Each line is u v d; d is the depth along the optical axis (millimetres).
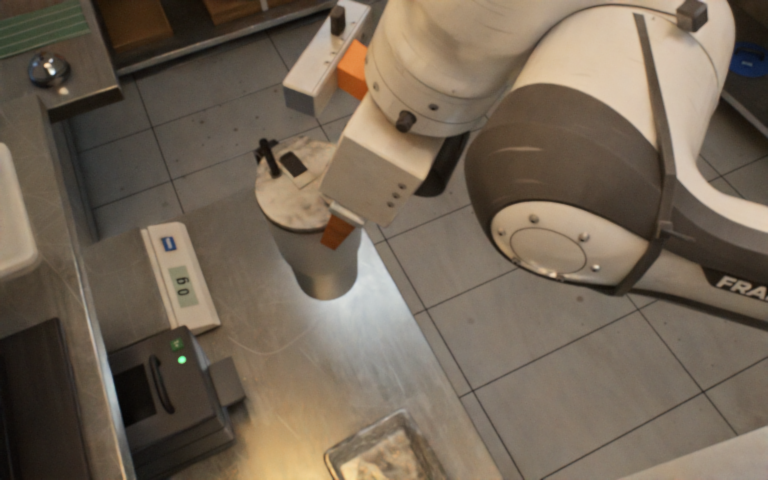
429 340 2052
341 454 949
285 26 2952
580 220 271
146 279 1095
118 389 897
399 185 450
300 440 989
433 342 2048
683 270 283
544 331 2056
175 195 2418
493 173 288
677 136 281
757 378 1946
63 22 1480
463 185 2399
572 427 1882
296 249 633
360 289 1134
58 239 762
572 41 307
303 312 1112
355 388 1033
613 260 284
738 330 2036
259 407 1020
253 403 1024
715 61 314
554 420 1895
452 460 965
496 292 2141
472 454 968
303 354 1069
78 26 1469
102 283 1093
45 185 810
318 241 614
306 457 974
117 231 2333
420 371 1045
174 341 931
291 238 612
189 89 2738
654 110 275
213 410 877
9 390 628
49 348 663
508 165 281
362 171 457
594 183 263
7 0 1539
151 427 866
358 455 972
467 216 2319
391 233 2288
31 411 626
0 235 758
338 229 559
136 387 898
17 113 884
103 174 2488
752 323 301
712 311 302
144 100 2710
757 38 2503
